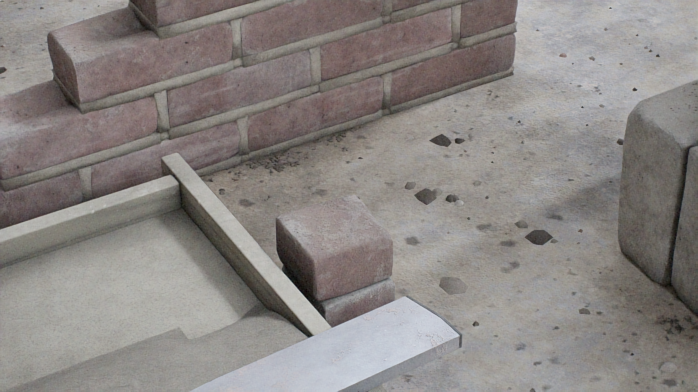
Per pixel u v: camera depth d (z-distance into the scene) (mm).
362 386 1566
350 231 1749
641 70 2278
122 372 1591
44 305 1755
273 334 1661
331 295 1748
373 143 2129
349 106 2139
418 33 2135
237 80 2017
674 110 1789
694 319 1815
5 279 1795
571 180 2051
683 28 2379
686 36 2359
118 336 1710
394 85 2162
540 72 2278
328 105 2119
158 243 1848
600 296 1852
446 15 2145
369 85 2138
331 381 1560
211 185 2052
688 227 1776
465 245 1938
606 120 2169
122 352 1672
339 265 1729
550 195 2023
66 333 1715
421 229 1967
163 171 1932
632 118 1802
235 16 1965
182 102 1989
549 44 2344
